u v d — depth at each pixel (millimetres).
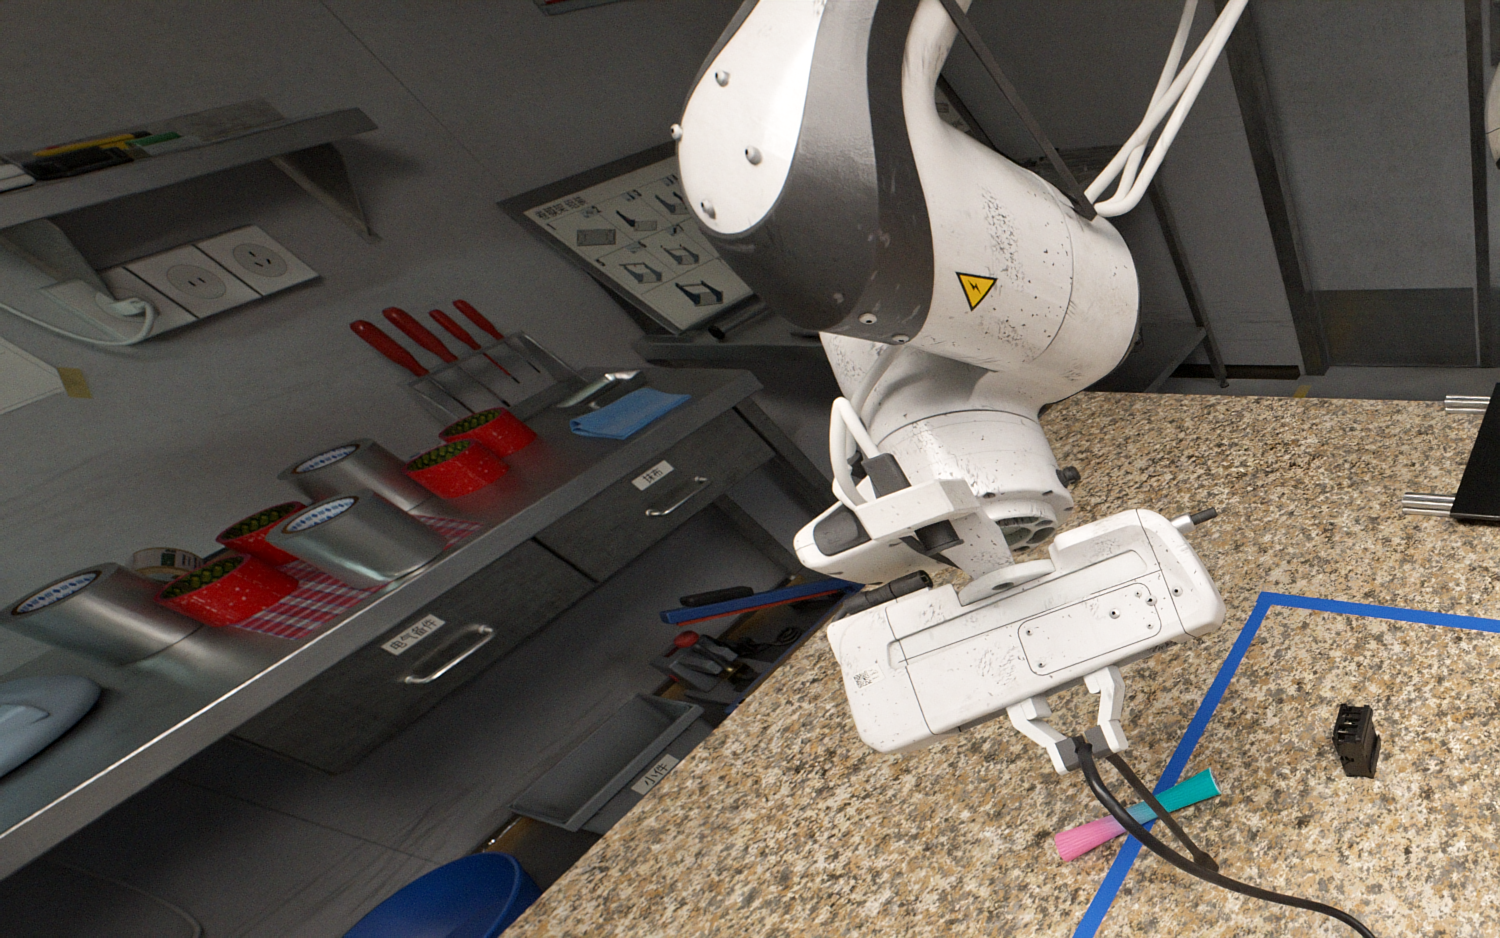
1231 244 2425
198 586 1051
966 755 696
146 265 1103
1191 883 575
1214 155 2214
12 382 1041
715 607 1493
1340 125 2108
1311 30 1947
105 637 984
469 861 1337
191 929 1234
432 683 1110
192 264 1138
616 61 1595
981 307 299
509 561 1171
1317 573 802
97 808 856
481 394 1469
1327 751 641
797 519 2070
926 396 350
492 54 1426
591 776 1489
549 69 1501
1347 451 955
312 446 1287
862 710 359
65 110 1052
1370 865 564
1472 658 690
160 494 1158
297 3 1218
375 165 1313
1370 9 1877
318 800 1342
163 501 1162
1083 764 366
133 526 1141
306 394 1275
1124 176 345
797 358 1520
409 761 1440
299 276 1230
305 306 1262
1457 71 1930
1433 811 588
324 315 1282
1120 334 366
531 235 1507
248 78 1185
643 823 695
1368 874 560
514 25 1448
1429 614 736
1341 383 2673
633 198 1589
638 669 1768
